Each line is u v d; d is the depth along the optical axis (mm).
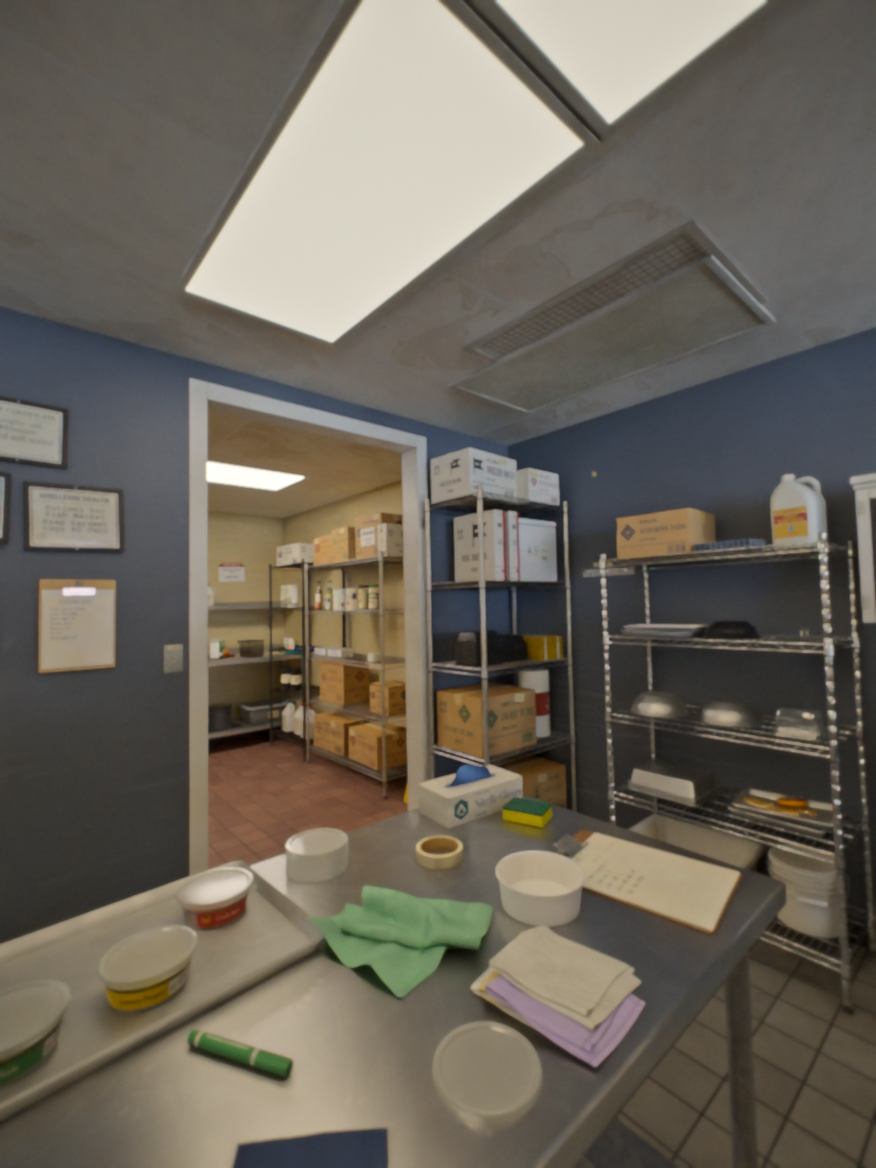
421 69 1025
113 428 2008
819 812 2050
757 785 2361
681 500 2636
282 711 5551
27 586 1815
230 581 5720
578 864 1012
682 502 2632
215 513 5652
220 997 677
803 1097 1453
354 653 4803
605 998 660
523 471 2981
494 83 1056
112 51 991
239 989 696
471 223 1443
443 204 1372
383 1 908
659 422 2728
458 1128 513
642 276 1713
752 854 2187
